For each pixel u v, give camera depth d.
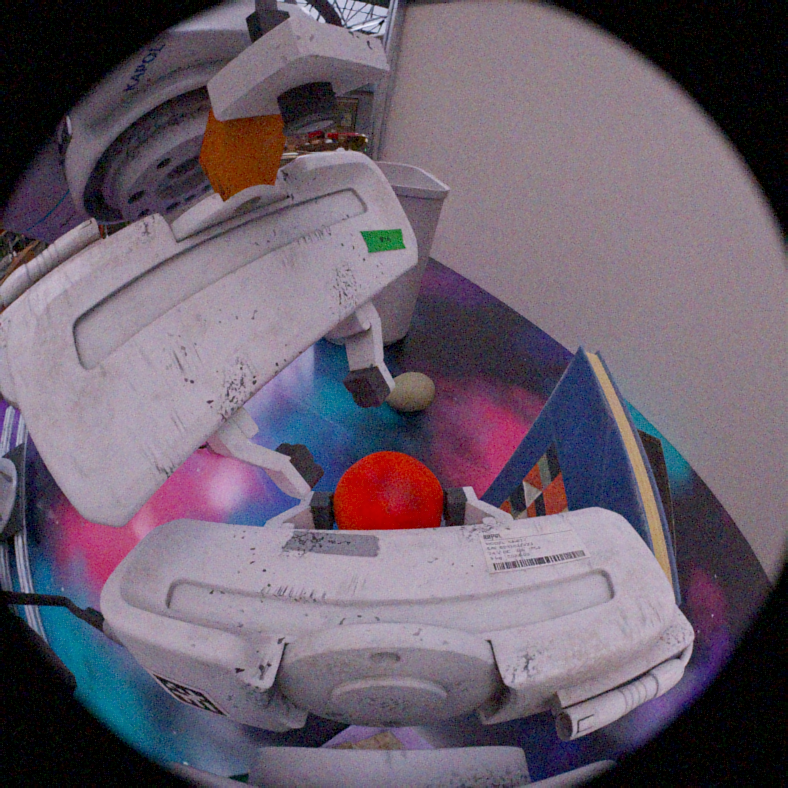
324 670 0.060
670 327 0.478
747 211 0.222
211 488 0.386
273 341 0.110
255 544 0.109
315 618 0.080
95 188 0.077
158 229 0.077
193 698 0.059
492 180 0.669
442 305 0.756
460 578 0.093
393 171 0.589
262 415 0.479
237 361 0.100
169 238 0.080
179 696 0.061
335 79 0.054
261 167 0.085
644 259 0.471
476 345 0.665
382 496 0.144
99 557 0.277
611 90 0.309
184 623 0.059
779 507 0.280
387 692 0.060
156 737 0.139
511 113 0.521
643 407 0.590
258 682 0.054
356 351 0.167
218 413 0.094
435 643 0.058
